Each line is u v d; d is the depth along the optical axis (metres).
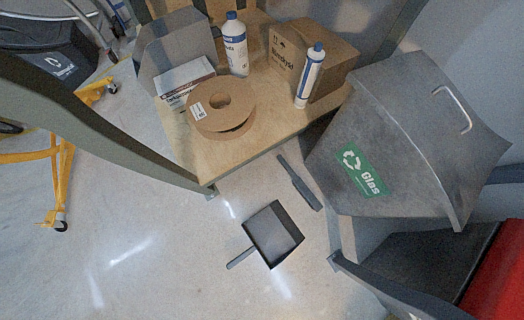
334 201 0.558
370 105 0.239
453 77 0.291
